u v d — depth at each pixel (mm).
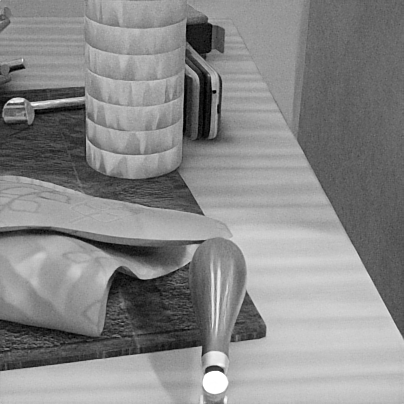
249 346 427
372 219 710
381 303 463
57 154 588
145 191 549
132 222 454
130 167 558
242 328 433
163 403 391
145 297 452
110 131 550
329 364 418
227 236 449
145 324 433
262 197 557
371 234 713
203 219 468
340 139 789
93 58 538
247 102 688
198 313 409
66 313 410
